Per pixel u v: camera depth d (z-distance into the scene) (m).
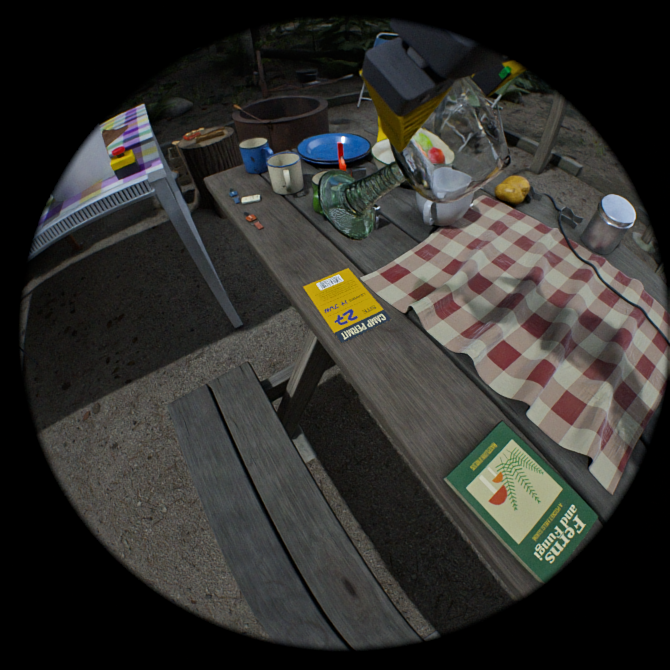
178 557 0.855
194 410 0.720
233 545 0.545
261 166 0.791
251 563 0.526
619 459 0.332
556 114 1.827
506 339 0.453
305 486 0.613
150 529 0.904
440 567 0.832
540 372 0.392
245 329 1.406
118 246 1.869
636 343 0.437
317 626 0.455
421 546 0.873
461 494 0.316
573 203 2.017
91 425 1.130
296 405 0.881
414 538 0.889
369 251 0.588
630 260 0.564
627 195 2.169
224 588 0.805
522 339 0.452
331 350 0.458
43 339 1.418
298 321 1.424
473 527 0.308
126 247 1.854
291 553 0.538
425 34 0.079
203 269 1.061
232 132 1.785
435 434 0.374
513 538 0.284
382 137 0.802
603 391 0.376
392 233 0.620
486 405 0.394
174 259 1.742
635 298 0.496
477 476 0.326
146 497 0.970
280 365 1.284
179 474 1.022
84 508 0.921
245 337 1.378
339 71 4.098
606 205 0.509
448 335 0.462
